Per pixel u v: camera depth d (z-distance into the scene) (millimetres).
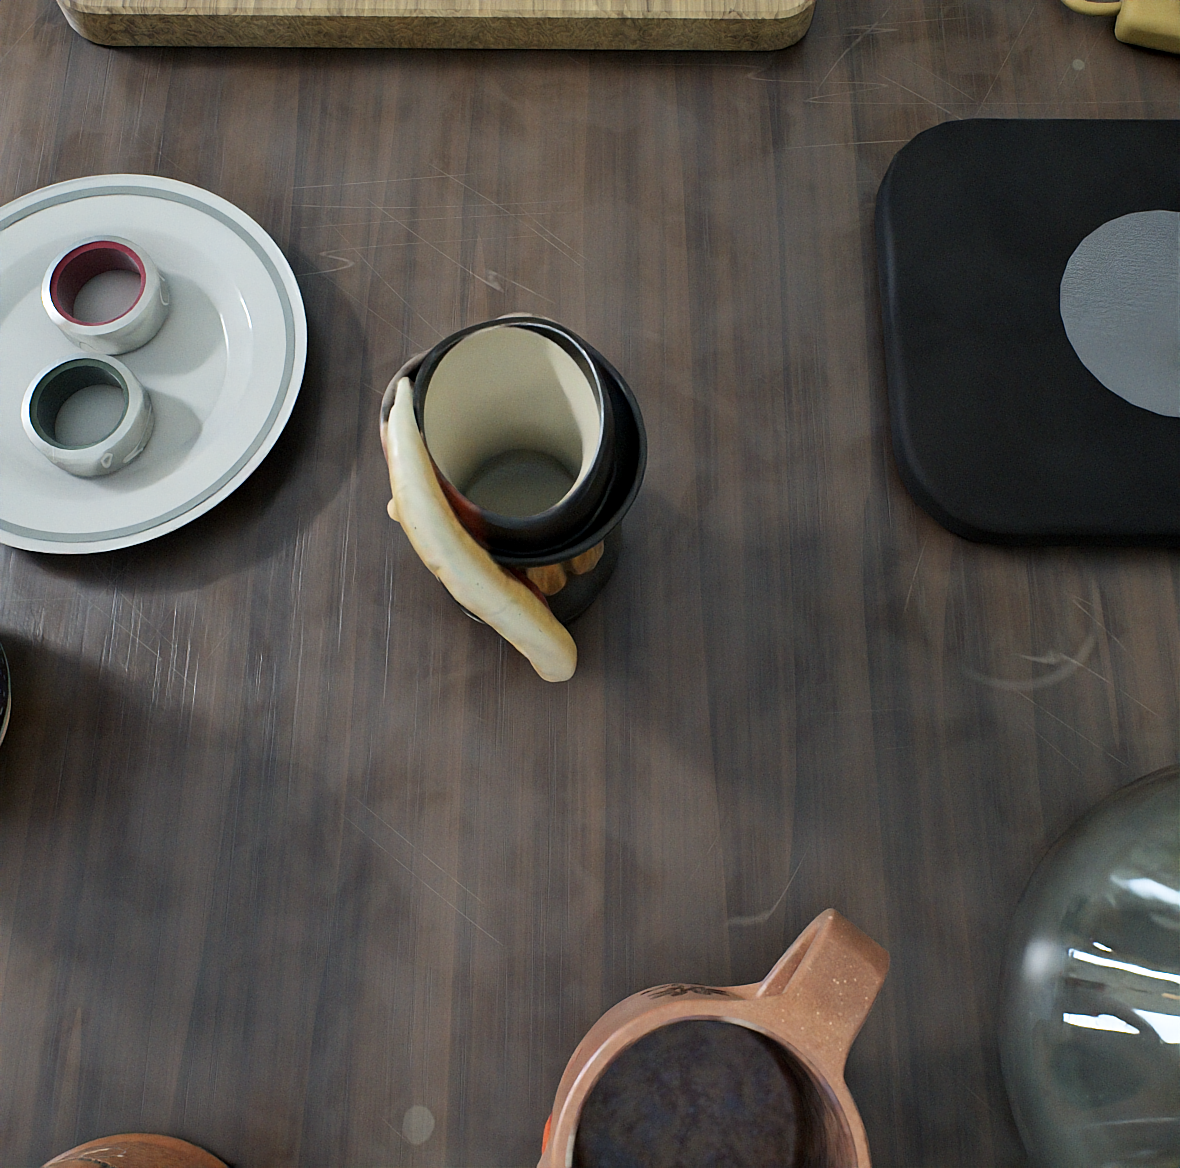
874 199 483
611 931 394
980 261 453
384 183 484
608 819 406
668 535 438
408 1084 380
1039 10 513
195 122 493
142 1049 382
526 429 387
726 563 434
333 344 461
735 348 462
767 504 442
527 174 486
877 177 486
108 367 431
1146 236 457
